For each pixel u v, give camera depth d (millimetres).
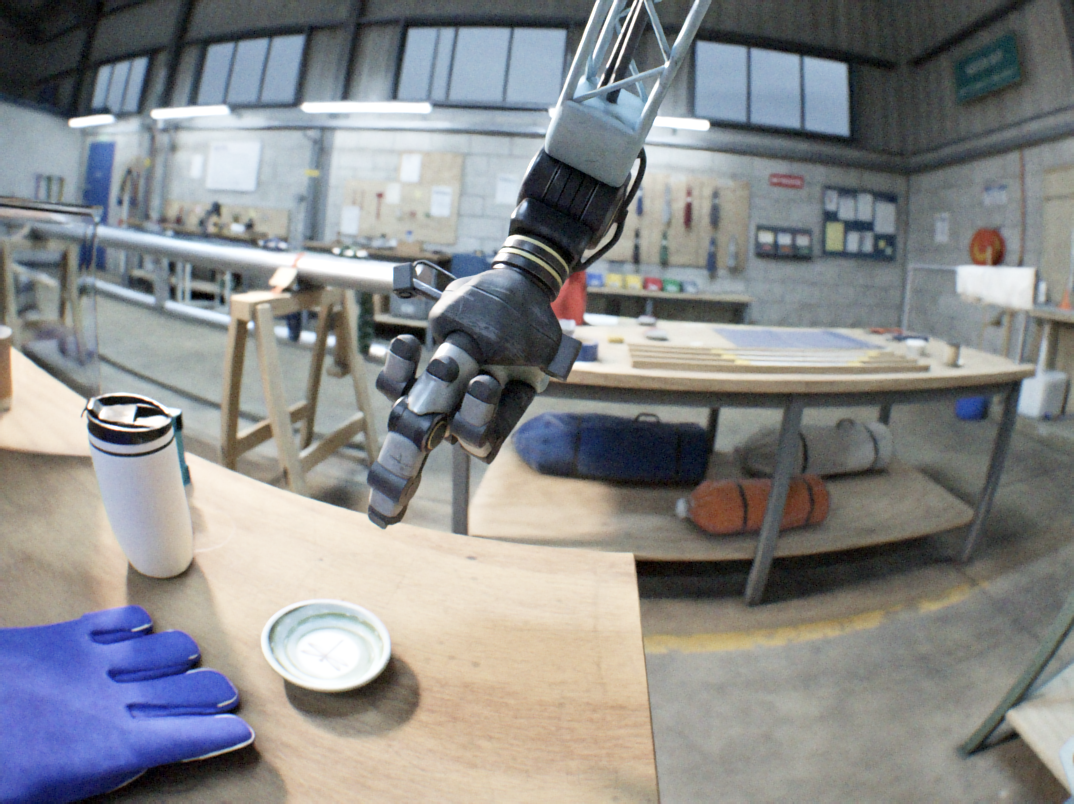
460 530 1193
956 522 1170
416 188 4886
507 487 1570
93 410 220
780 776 481
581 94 354
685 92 5053
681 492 1611
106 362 2125
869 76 5008
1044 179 2614
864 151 4776
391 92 5036
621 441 1698
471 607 316
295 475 1306
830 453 1651
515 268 354
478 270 4356
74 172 5028
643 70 5088
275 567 302
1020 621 693
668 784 513
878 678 727
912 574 1164
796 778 462
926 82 4594
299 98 5154
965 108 3910
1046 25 2578
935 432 2505
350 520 410
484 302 306
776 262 4765
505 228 4863
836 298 4729
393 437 258
